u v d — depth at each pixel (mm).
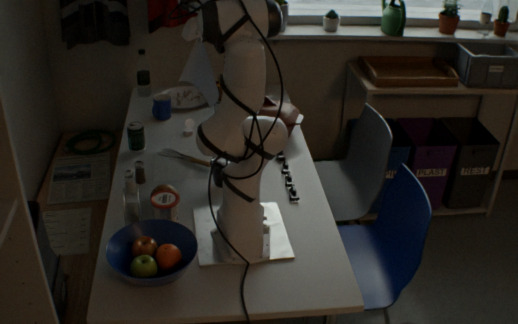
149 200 1840
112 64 2719
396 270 1912
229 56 1336
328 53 2824
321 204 1852
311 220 1774
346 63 2865
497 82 2611
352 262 2024
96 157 2598
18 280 1137
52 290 1539
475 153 2793
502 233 2909
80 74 2724
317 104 2972
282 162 2079
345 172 2519
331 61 2849
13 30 2095
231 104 1404
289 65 2836
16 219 1054
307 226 1746
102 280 1499
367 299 1838
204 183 1940
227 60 1346
